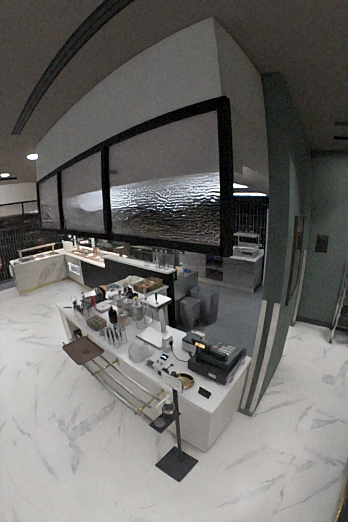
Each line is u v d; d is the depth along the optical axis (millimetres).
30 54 607
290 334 3318
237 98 820
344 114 1373
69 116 1491
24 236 6364
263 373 1662
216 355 1513
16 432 1356
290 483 988
